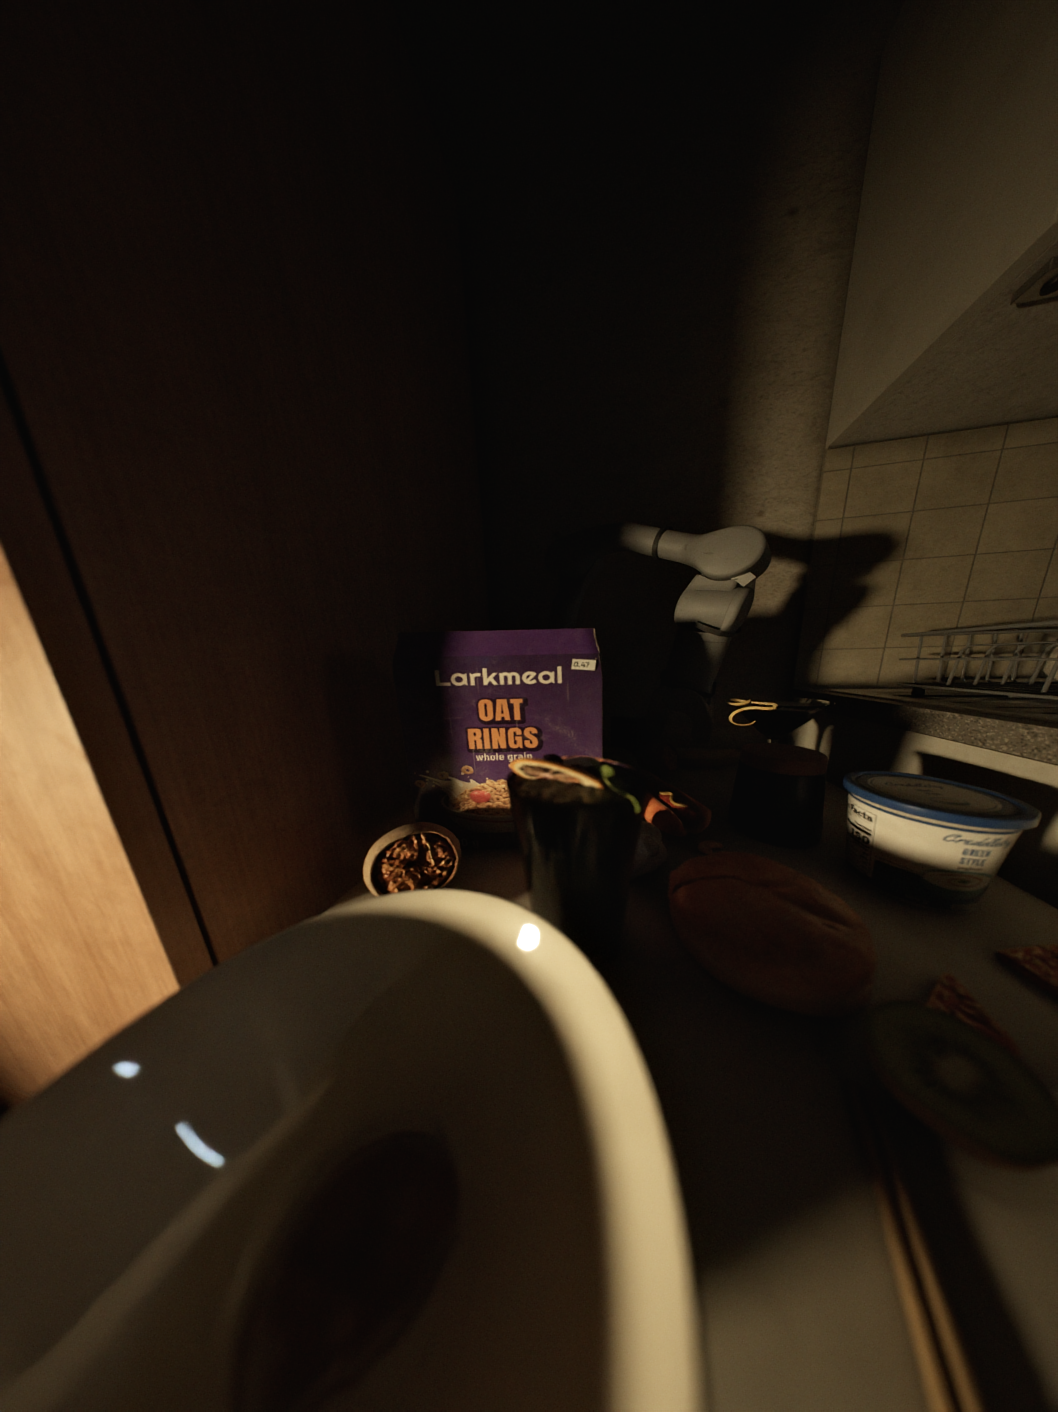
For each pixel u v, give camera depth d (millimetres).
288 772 266
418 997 153
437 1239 102
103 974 217
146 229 183
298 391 272
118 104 172
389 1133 125
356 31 329
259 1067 125
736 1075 145
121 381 174
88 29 162
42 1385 71
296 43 268
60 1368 74
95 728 167
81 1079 101
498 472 652
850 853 275
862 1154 121
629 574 647
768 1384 83
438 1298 92
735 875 222
